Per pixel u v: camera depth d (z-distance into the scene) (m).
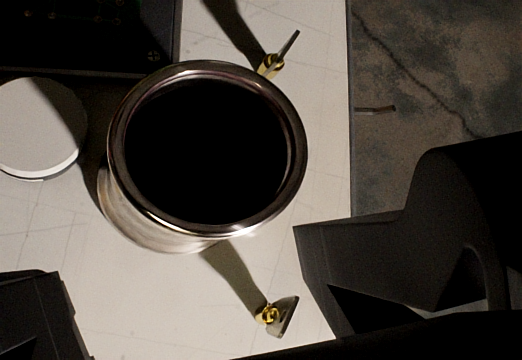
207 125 0.320
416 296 0.073
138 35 0.331
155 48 0.332
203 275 0.325
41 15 0.310
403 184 1.289
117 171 0.239
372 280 0.087
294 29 0.358
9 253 0.307
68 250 0.314
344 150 0.352
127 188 0.238
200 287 0.324
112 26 0.317
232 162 0.337
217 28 0.349
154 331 0.315
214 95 0.280
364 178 1.274
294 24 0.359
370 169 1.280
